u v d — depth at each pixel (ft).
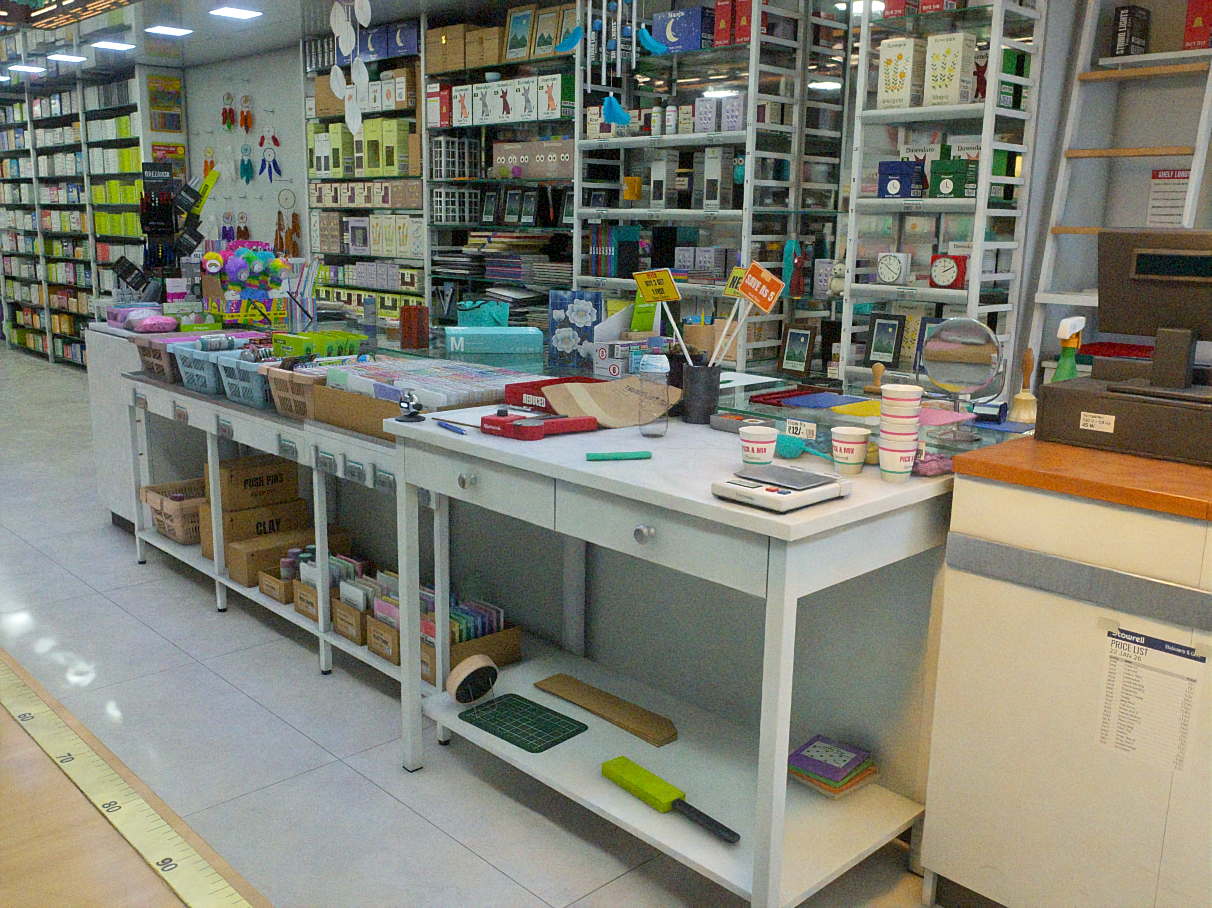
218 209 23.877
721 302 14.306
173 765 8.514
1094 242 12.766
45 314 30.509
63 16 17.886
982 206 10.859
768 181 13.168
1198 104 11.986
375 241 18.913
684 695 8.890
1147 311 6.494
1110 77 11.112
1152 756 5.711
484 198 17.516
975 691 6.413
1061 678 6.019
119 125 25.275
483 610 9.448
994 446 6.547
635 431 7.671
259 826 7.689
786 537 5.405
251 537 12.030
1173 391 6.238
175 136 24.321
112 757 2.892
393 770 8.500
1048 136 11.524
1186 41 11.261
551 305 10.156
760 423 7.549
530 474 6.905
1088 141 12.214
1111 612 5.771
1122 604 5.697
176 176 24.466
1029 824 6.275
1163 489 5.539
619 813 6.961
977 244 10.950
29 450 19.554
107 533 14.608
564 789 7.274
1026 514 6.040
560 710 8.406
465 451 7.267
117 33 19.579
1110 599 5.739
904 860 7.421
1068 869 6.139
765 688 5.721
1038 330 11.671
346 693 9.854
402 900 6.886
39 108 28.915
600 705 8.438
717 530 5.819
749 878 6.297
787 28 13.141
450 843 7.523
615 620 9.379
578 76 14.726
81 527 14.862
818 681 7.876
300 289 14.450
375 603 9.655
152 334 12.908
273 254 14.540
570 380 9.125
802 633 7.923
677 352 8.751
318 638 11.121
